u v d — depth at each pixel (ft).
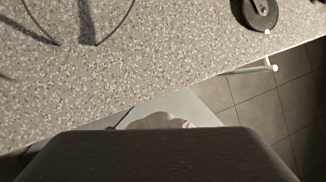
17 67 0.943
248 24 1.249
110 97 1.056
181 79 1.158
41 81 0.971
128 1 1.082
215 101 4.597
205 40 1.197
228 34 1.238
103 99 1.047
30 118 0.957
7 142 0.929
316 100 5.402
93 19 1.036
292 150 5.176
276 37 1.333
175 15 1.150
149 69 1.110
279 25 1.340
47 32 0.979
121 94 1.071
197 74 1.183
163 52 1.131
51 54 0.983
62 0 0.997
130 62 1.084
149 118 0.385
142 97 1.100
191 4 1.176
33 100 0.961
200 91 4.503
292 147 5.176
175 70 1.149
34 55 0.963
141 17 1.100
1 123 0.923
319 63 5.440
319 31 1.438
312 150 5.363
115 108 1.063
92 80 1.034
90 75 1.031
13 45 0.938
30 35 0.958
